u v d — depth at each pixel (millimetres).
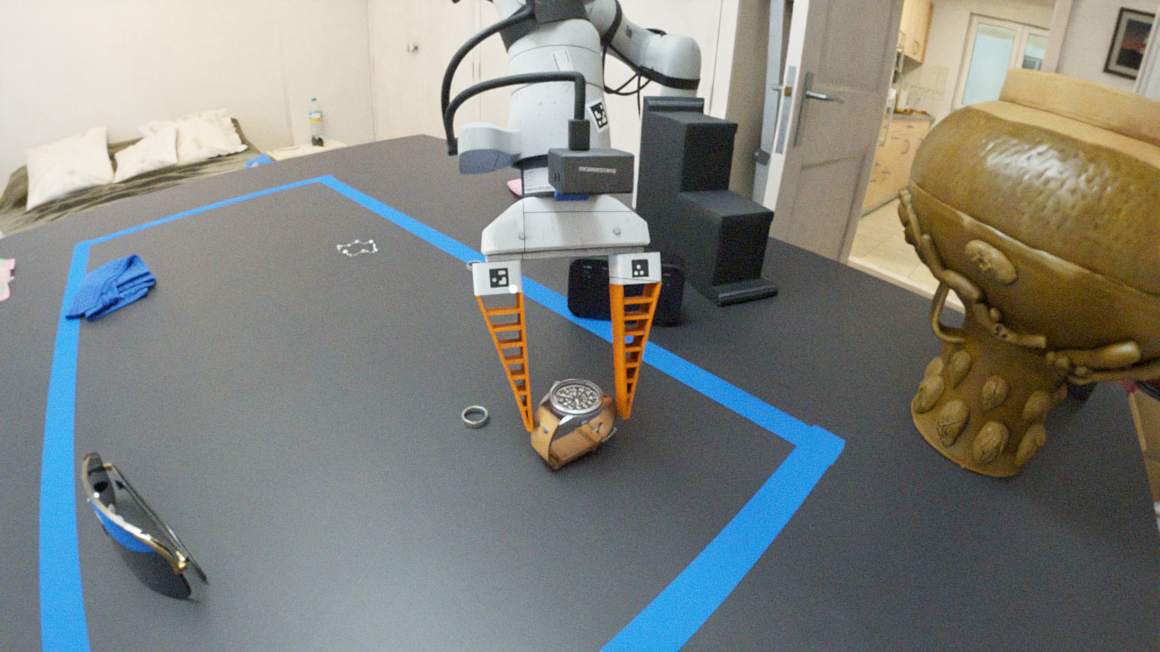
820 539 335
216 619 247
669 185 684
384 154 1335
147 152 2032
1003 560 303
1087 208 218
